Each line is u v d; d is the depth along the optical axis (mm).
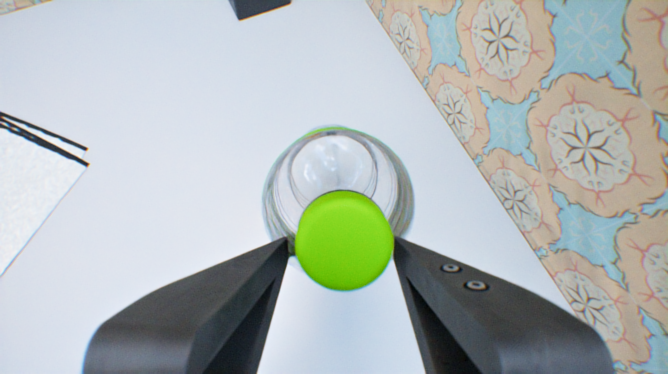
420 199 373
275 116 405
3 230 349
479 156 378
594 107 242
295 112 408
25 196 361
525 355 66
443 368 102
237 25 451
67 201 365
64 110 403
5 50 431
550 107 274
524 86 288
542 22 252
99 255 347
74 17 451
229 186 374
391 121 406
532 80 279
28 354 315
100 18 451
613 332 303
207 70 426
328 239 109
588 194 273
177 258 347
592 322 321
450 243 357
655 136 214
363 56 438
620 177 244
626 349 298
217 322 80
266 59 433
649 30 196
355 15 461
